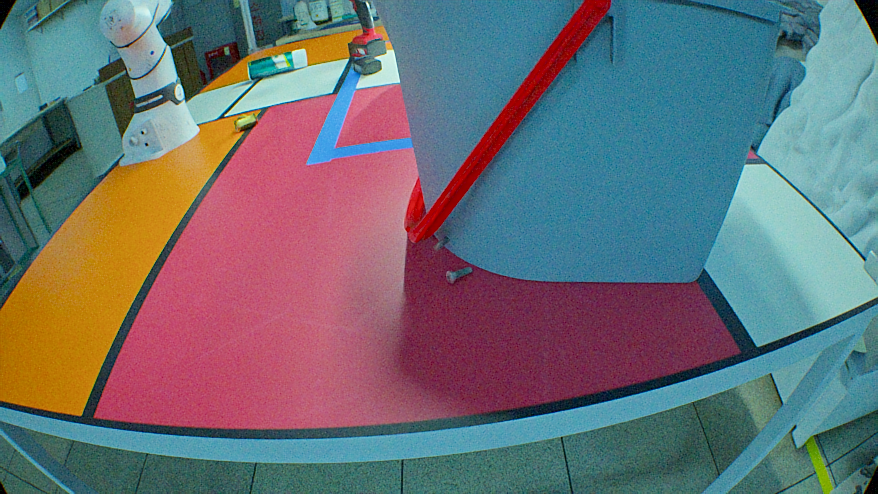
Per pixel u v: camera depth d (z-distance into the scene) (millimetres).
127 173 756
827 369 381
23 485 875
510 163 316
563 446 1076
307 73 1149
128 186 695
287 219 511
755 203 450
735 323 312
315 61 1283
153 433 279
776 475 824
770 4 180
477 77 282
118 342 363
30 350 353
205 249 481
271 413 297
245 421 291
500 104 287
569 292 370
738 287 344
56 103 3893
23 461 962
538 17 238
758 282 344
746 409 1028
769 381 1079
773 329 297
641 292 359
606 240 342
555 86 267
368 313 374
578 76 259
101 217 608
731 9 193
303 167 624
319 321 371
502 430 287
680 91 249
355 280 410
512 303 367
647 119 268
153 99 740
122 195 665
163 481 1020
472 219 372
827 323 284
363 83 963
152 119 755
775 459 864
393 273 413
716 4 195
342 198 536
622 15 225
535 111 282
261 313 385
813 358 845
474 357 326
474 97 294
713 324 316
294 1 4325
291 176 605
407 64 327
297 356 341
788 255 367
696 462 944
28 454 390
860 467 699
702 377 281
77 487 483
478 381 308
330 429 285
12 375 318
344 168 603
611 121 275
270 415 296
